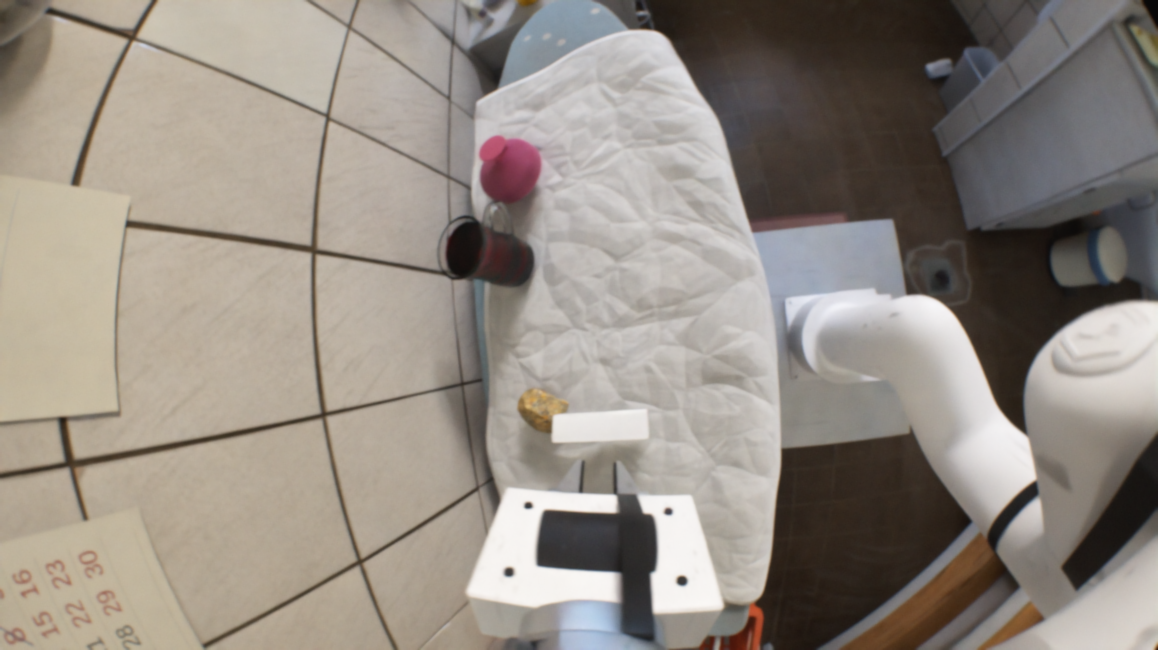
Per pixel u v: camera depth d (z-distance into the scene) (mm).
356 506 260
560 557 141
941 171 687
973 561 468
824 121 871
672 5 1051
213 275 165
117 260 96
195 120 134
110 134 76
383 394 315
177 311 139
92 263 80
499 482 408
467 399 444
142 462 103
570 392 365
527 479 391
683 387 316
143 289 116
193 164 141
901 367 184
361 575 242
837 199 884
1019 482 84
